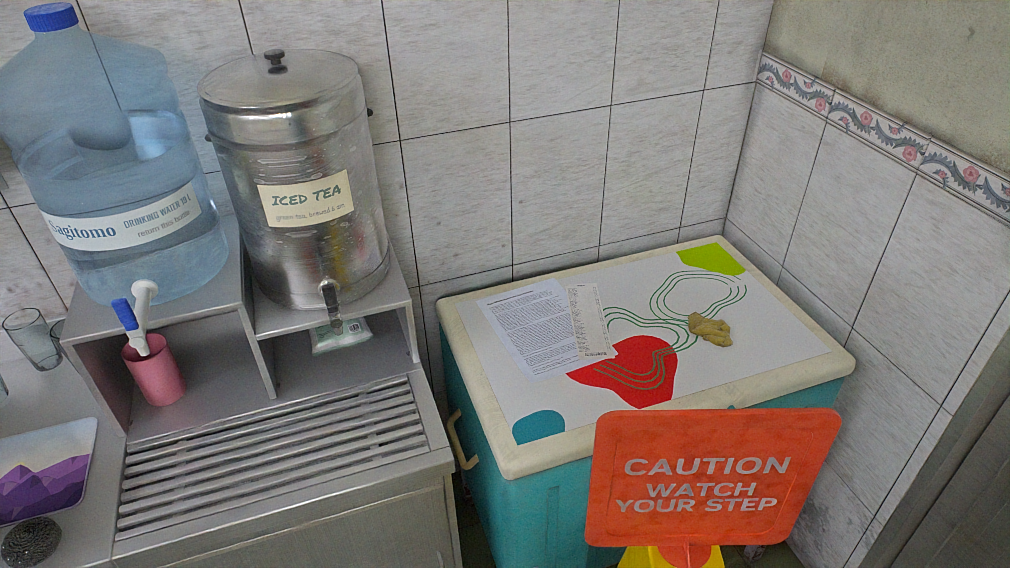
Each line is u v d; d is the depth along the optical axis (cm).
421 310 168.1
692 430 67.7
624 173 163.6
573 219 166.9
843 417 156.9
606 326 145.1
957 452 131.0
